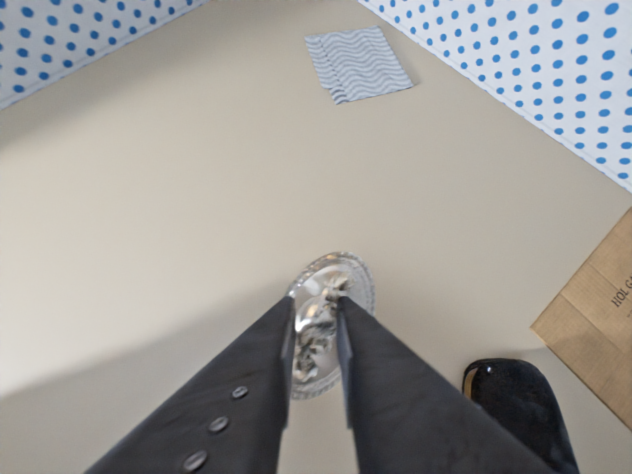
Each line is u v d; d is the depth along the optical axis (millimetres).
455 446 52
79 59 490
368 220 441
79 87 485
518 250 443
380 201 454
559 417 323
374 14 604
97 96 482
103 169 437
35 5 408
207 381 69
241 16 573
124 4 483
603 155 489
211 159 457
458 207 461
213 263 401
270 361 78
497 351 389
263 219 429
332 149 481
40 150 440
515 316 407
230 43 545
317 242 423
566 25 417
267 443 58
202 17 564
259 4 589
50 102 471
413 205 456
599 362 390
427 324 394
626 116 436
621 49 395
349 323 99
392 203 454
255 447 53
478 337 393
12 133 446
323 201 446
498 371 335
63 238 397
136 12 503
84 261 389
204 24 557
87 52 491
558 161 507
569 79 454
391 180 468
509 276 427
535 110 516
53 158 437
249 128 483
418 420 57
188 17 561
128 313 371
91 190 424
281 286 397
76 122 462
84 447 320
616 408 371
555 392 376
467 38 516
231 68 524
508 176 488
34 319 360
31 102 468
